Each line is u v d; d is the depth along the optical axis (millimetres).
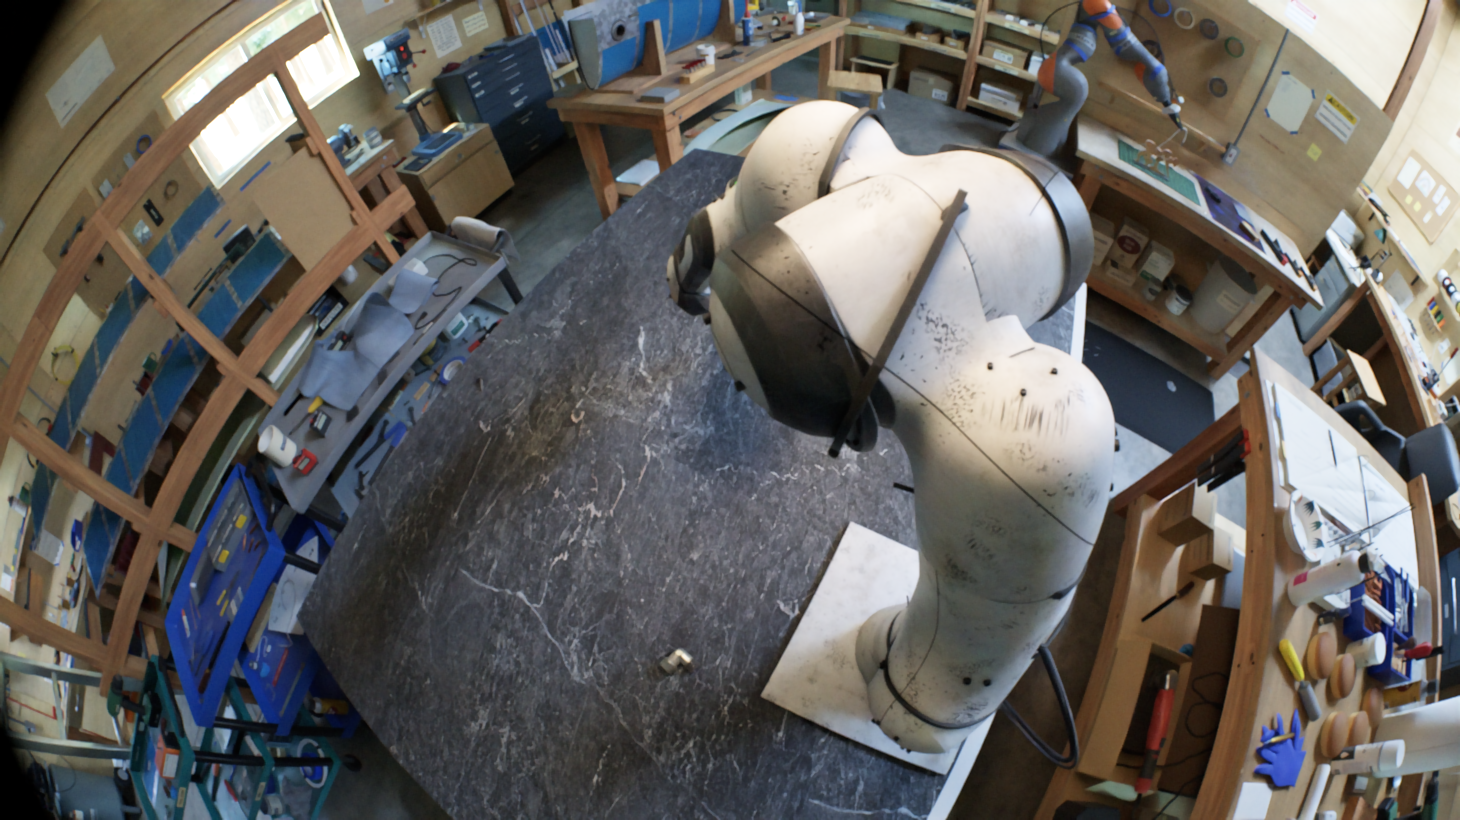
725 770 586
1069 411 161
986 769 1154
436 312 1072
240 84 425
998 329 189
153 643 532
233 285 789
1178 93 1299
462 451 868
